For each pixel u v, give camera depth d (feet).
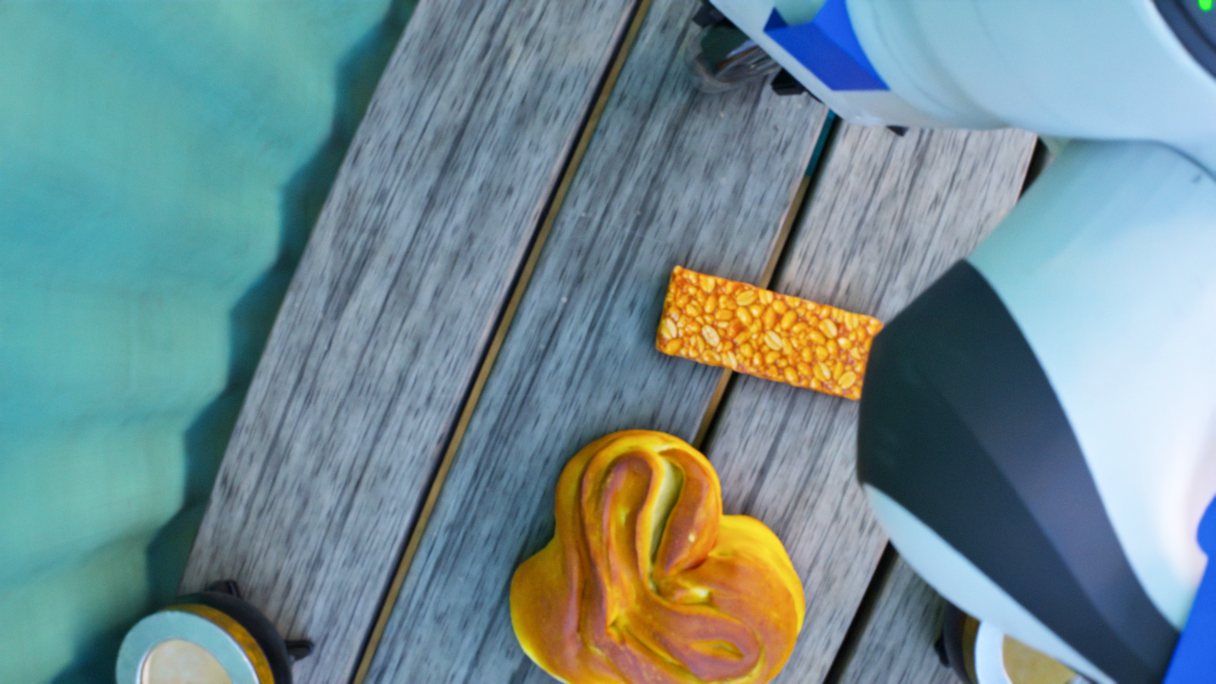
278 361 1.780
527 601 1.660
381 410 1.776
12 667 1.254
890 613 1.754
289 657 1.602
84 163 1.047
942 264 1.777
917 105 0.887
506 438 1.772
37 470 1.248
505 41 1.798
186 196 1.369
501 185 1.788
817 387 1.727
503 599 1.762
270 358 1.781
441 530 1.767
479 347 1.781
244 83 1.395
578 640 1.624
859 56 0.885
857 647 1.756
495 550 1.765
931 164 1.783
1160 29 0.496
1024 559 0.658
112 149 1.117
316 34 1.675
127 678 1.431
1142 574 0.629
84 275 1.217
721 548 1.643
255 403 1.778
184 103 1.299
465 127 1.793
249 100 1.454
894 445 0.743
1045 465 0.649
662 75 1.793
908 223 1.780
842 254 1.779
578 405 1.773
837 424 1.768
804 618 1.756
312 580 1.765
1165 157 0.687
